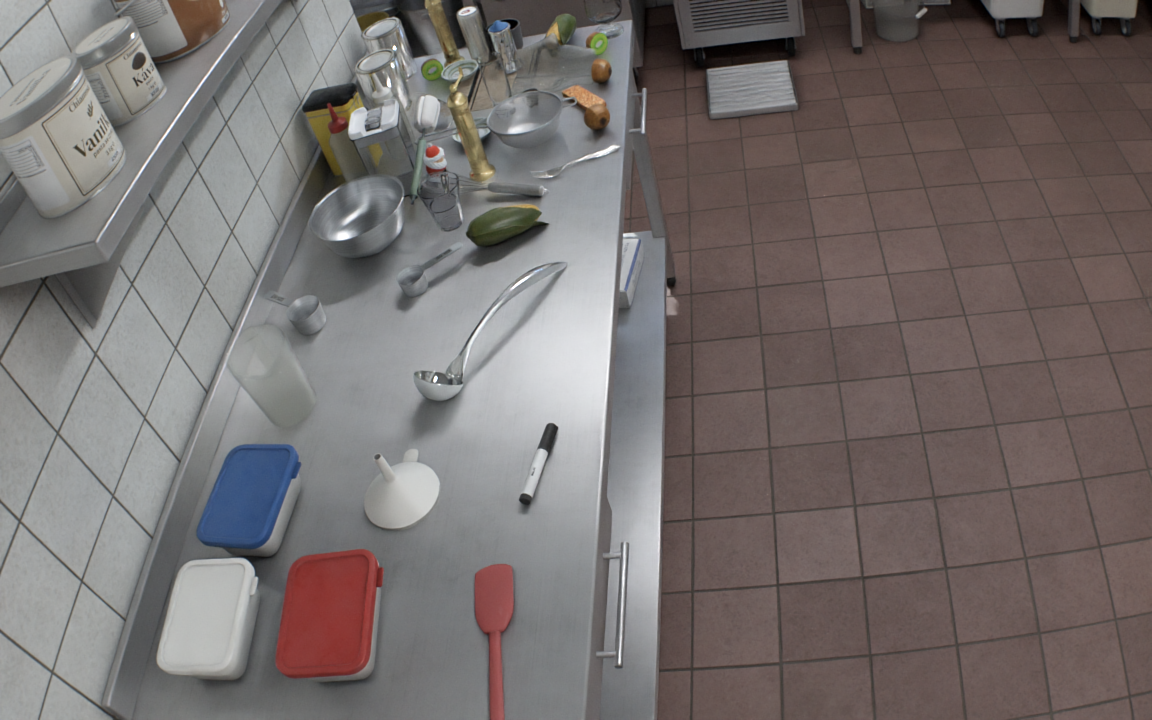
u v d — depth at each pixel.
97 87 1.098
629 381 2.337
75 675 1.088
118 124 1.145
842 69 3.479
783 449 2.338
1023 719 1.709
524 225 1.685
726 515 2.244
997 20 3.404
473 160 1.837
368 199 1.833
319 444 1.463
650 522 2.041
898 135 3.119
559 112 1.856
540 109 2.011
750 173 3.133
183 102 1.133
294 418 1.516
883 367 2.443
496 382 1.472
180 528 1.375
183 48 1.252
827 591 2.042
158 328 1.399
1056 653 1.786
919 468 2.204
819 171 3.066
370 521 1.335
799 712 1.861
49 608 1.064
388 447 1.427
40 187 0.975
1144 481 2.002
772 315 2.661
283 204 1.847
